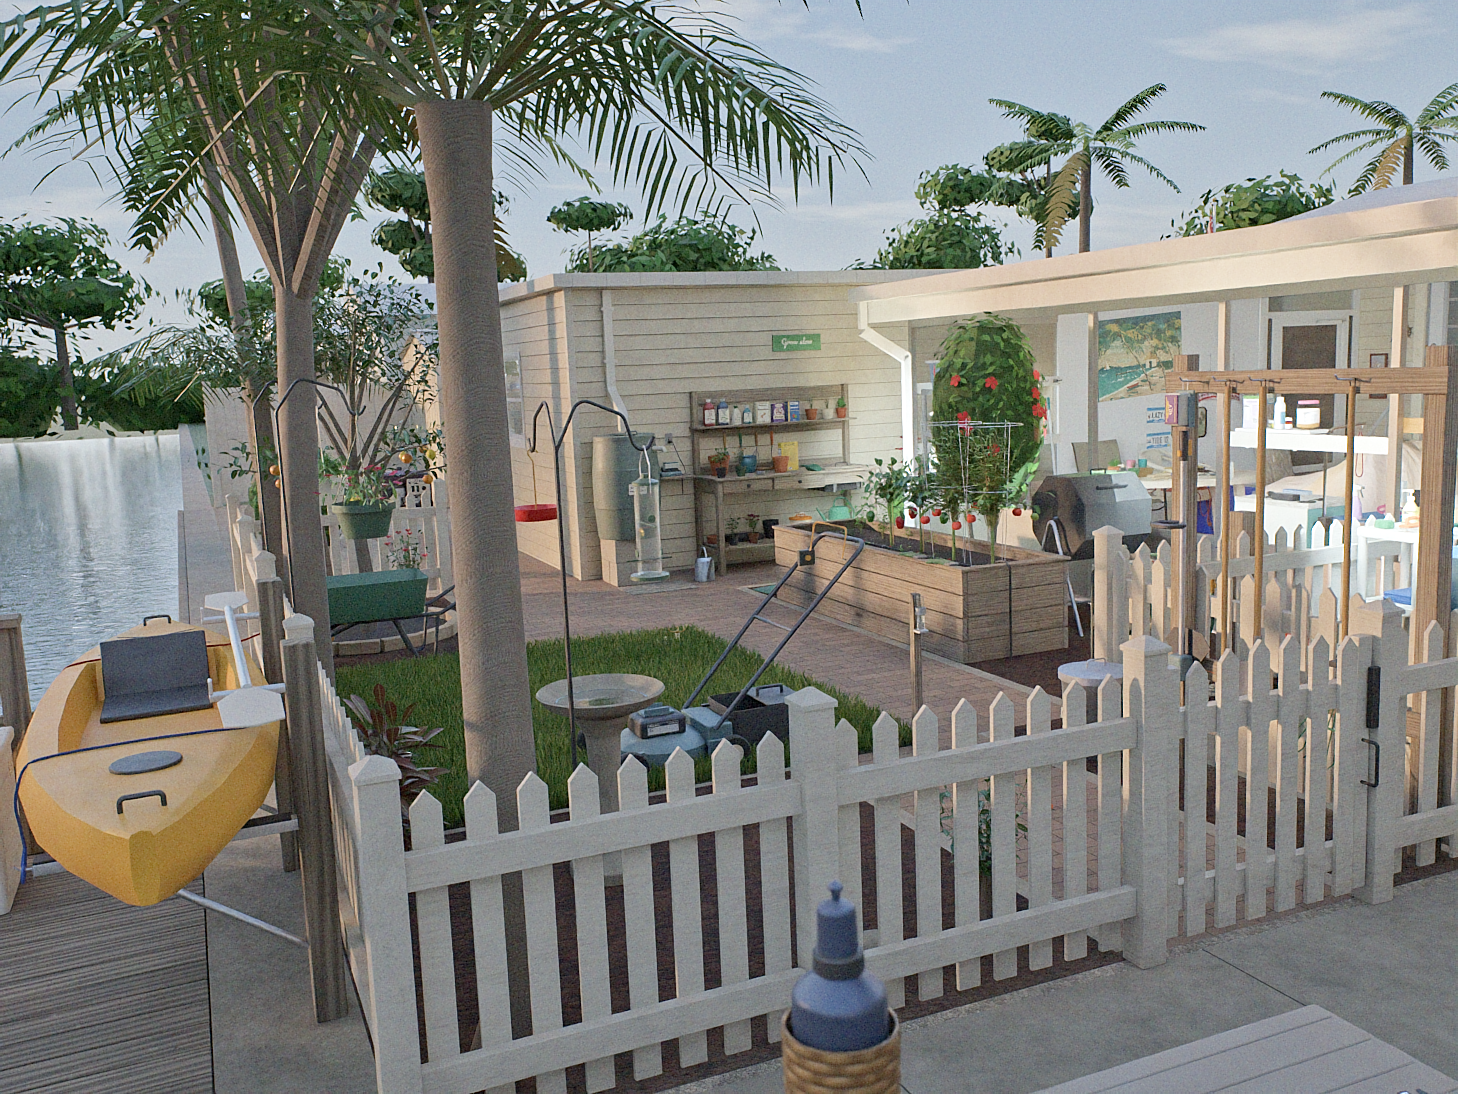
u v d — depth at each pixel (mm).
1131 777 3709
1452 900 4138
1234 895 3875
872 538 9370
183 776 3085
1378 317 13070
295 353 6186
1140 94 25349
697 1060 3247
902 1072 3263
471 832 2932
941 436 8216
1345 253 6452
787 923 3308
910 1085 3204
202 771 3123
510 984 3352
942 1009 3566
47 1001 3855
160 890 2753
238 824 3130
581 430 10939
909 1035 3437
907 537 9380
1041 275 8511
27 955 4175
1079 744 3583
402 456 8678
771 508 11765
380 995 2826
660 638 8360
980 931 3519
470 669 3262
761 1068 3307
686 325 11211
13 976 4030
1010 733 3529
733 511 11611
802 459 11809
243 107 3499
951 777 3417
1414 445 9106
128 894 2745
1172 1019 3470
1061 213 25137
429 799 2883
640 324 11039
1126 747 3654
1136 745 3669
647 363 11100
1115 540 5933
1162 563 5616
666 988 3750
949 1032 3445
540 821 2998
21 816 5044
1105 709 3657
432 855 2861
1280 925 4002
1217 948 3865
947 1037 3420
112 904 4549
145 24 2703
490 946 2984
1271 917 4059
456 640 8802
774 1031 3331
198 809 2908
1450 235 5928
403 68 3544
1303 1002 3535
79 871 2874
